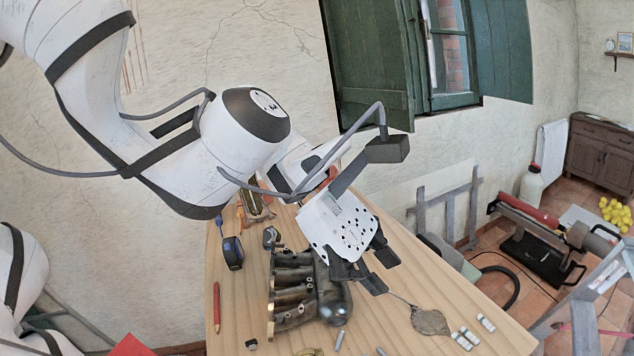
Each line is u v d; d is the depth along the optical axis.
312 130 0.964
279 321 0.386
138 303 0.942
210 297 0.502
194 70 0.746
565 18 1.341
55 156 0.624
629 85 1.153
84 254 0.777
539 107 1.482
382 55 0.657
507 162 1.492
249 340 0.389
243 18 0.737
